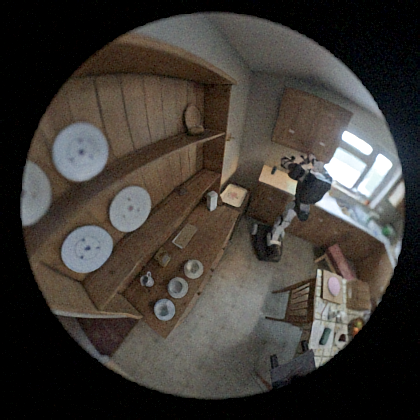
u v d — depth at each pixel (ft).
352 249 4.309
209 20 0.786
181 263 2.602
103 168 1.035
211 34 1.095
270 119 4.819
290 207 3.906
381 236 2.891
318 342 1.250
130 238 1.652
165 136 1.726
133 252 1.497
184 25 0.668
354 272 4.240
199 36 0.993
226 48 1.660
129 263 1.370
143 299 1.887
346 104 2.345
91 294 0.914
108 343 1.981
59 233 0.442
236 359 2.345
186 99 1.671
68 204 0.608
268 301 4.036
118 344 2.110
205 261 2.687
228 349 2.665
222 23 0.870
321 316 1.757
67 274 0.770
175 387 1.334
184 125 1.978
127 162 1.114
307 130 3.586
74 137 0.600
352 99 1.967
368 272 3.129
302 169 2.944
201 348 2.674
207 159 3.105
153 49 0.405
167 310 1.775
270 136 5.388
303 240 6.322
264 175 5.654
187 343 2.776
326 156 3.718
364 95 1.219
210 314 3.700
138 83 0.876
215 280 4.761
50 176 0.510
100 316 1.328
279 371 0.931
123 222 1.537
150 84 1.007
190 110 1.878
